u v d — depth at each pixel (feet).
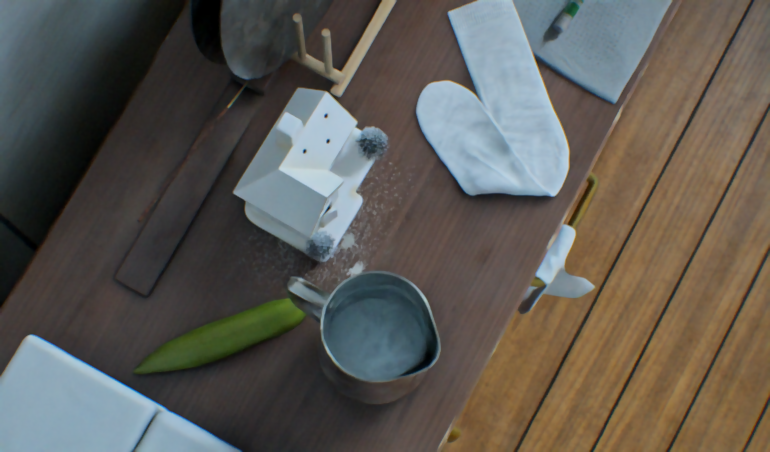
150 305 4.450
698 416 6.766
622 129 7.033
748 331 6.848
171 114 4.570
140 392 4.397
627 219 6.946
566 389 6.781
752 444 6.745
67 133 5.039
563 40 4.630
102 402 4.015
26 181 4.892
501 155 4.541
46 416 4.005
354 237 4.501
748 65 7.107
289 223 4.262
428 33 4.635
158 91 4.584
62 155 5.110
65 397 4.016
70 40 4.602
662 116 7.049
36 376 4.026
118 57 5.139
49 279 4.461
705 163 7.006
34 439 3.992
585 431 6.744
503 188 4.493
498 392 6.774
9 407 4.008
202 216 4.507
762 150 7.023
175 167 4.536
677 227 6.942
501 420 6.748
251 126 4.566
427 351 3.869
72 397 4.016
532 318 6.845
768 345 6.837
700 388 6.798
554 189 4.528
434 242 4.502
